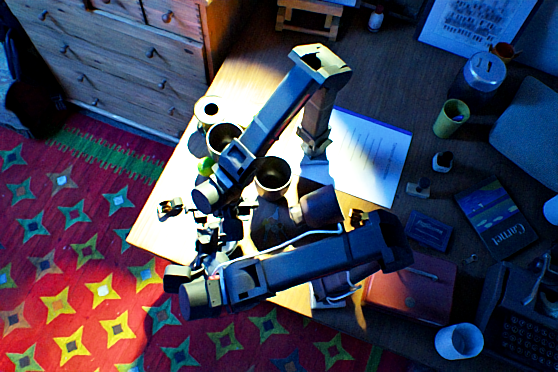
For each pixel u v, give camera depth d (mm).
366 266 816
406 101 1348
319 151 1209
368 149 1277
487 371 1076
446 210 1225
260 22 1429
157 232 1161
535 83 1325
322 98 945
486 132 1323
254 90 1333
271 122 868
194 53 1342
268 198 1146
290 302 1114
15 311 1766
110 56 1559
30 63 1742
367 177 1245
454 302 1134
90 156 2031
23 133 1954
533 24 1304
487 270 1169
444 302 1061
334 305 1096
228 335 1780
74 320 1768
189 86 1541
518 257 1186
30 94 1905
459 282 1154
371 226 719
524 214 1233
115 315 1784
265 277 733
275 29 1414
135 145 2061
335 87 886
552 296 1116
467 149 1299
